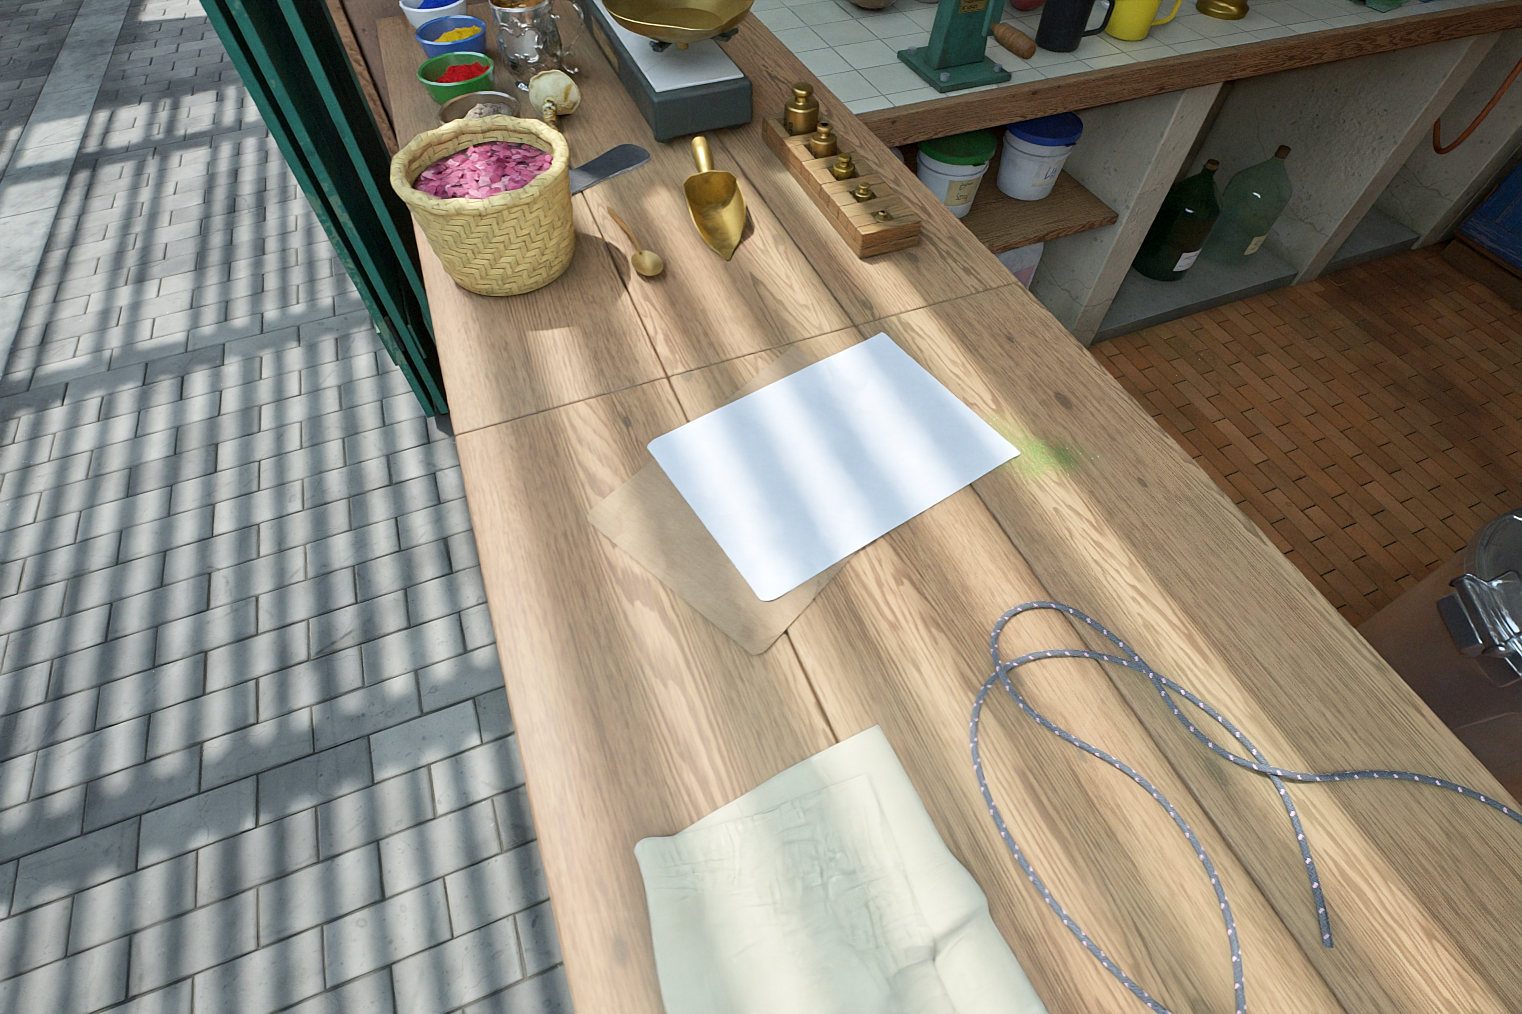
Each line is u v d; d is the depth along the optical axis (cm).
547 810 40.6
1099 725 43.7
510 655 46.1
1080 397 60.3
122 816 121.1
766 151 83.5
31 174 244.1
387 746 128.9
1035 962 36.4
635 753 42.6
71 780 124.3
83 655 138.4
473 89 85.0
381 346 191.5
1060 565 50.5
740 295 67.8
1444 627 101.7
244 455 168.7
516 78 90.8
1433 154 209.3
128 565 150.7
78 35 314.3
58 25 320.8
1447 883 38.5
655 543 51.1
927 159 146.1
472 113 78.9
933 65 116.2
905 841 39.7
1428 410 181.1
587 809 40.7
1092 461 56.2
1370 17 137.1
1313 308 204.7
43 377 184.1
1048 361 62.8
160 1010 104.9
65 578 148.9
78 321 197.1
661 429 57.7
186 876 115.8
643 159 81.4
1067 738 42.9
